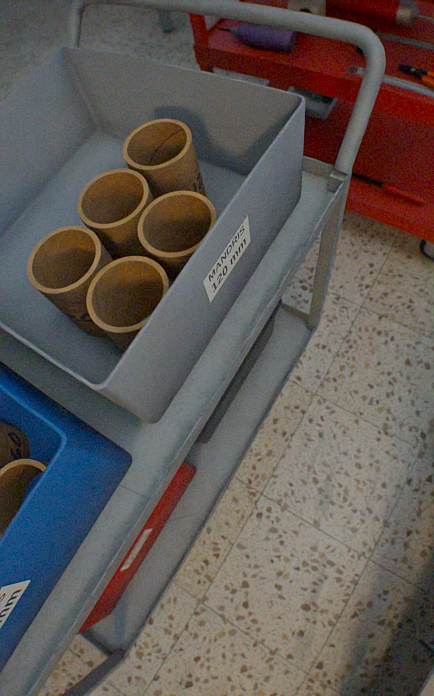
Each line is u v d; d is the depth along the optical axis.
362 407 1.039
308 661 0.839
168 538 0.861
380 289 1.156
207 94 0.483
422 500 0.932
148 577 0.836
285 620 0.881
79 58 0.541
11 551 0.303
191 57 1.724
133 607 0.816
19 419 0.492
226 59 0.897
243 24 0.932
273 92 0.429
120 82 0.545
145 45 1.825
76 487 0.355
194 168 0.490
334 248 0.681
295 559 0.929
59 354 0.519
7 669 0.386
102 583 0.393
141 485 0.444
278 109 0.446
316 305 0.871
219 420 0.911
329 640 0.850
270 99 0.439
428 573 0.869
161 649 0.893
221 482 0.889
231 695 0.833
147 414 0.425
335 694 0.803
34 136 0.576
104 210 0.500
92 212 0.480
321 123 1.214
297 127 0.425
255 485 1.007
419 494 0.939
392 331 1.104
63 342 0.525
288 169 0.459
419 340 1.082
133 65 0.502
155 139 0.508
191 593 0.933
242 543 0.960
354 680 0.808
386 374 1.062
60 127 0.608
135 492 0.442
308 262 1.227
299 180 0.512
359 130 0.488
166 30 1.827
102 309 0.424
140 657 0.892
